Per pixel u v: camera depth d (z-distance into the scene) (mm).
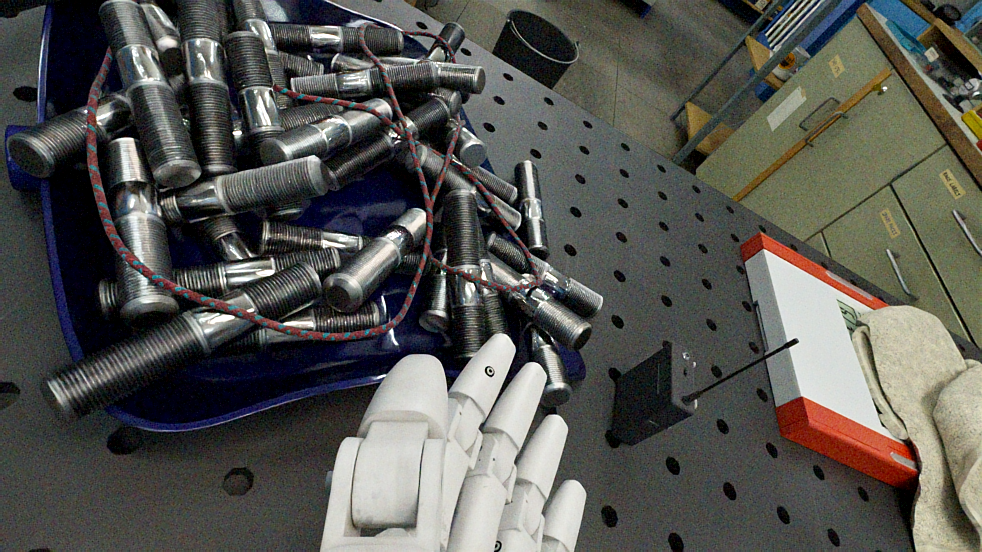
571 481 191
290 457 257
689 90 3055
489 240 373
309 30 390
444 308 312
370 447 74
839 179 1525
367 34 408
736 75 3633
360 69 396
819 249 1473
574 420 349
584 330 306
